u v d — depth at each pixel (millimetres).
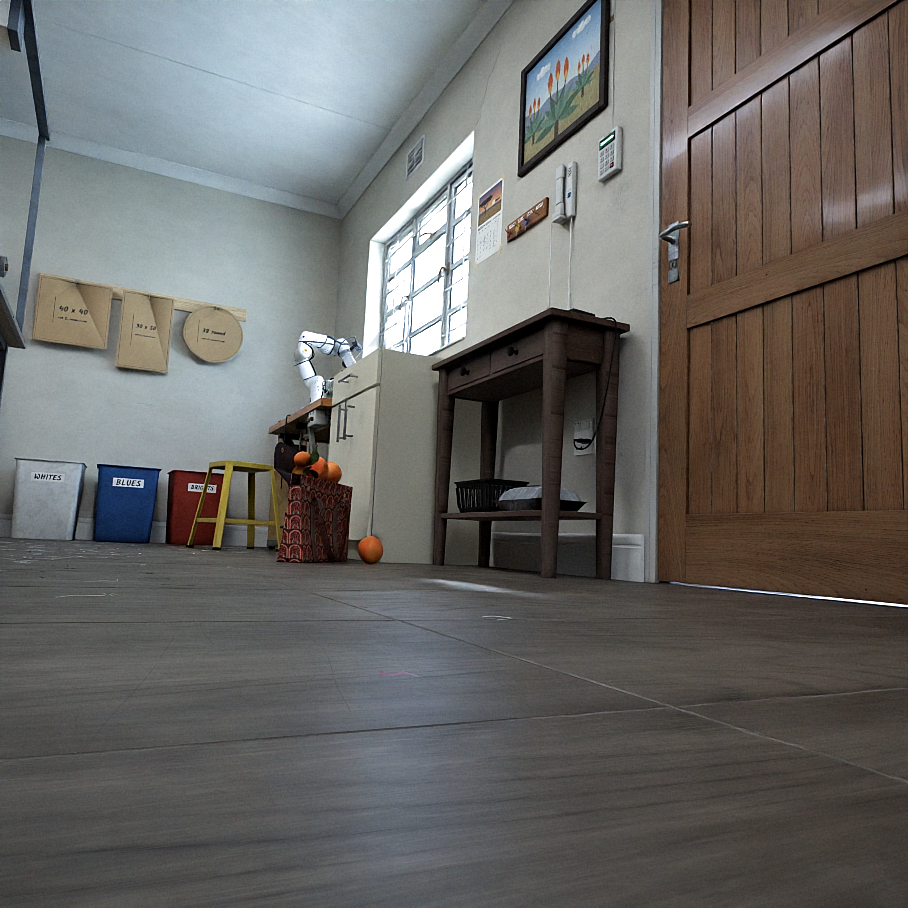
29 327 4513
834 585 1565
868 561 1502
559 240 2697
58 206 4649
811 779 295
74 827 215
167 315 4825
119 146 4755
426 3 3366
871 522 1504
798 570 1649
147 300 4776
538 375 2418
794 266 1739
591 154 2561
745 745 343
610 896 187
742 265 1898
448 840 218
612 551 2221
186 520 4433
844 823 247
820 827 242
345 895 181
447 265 3913
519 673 507
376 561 2564
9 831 210
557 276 2686
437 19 3466
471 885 190
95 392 4648
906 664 641
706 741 347
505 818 237
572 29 2742
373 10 3426
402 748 312
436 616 869
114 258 4772
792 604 1400
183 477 4436
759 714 410
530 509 2248
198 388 4938
